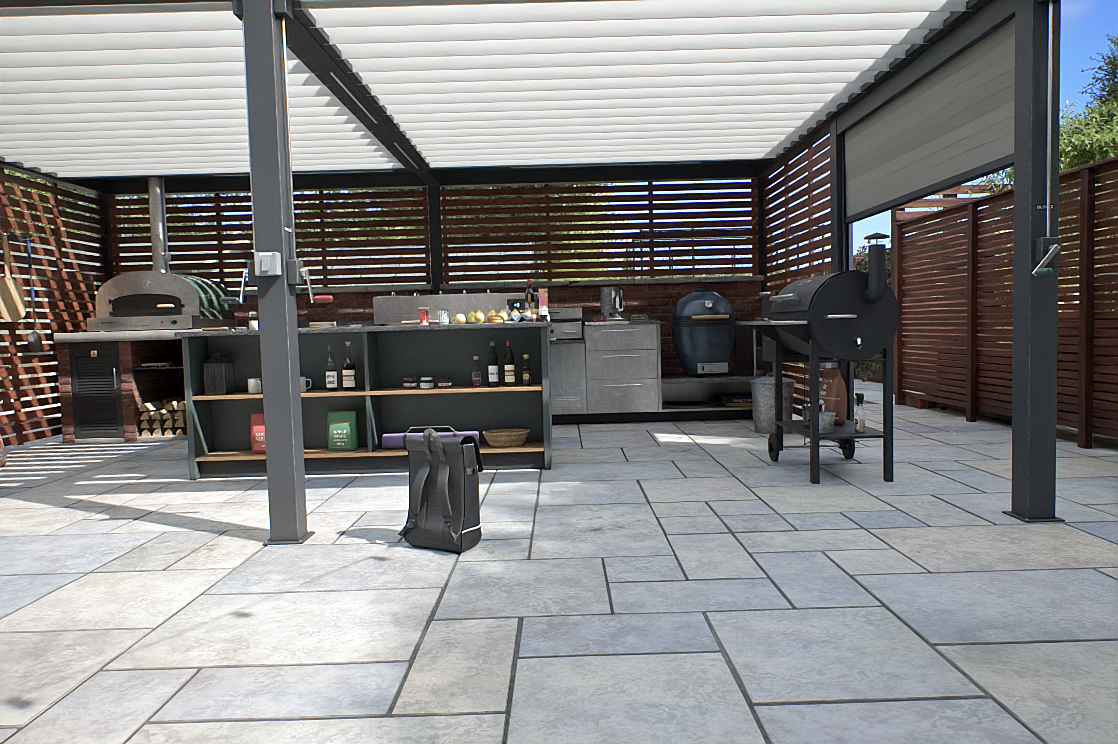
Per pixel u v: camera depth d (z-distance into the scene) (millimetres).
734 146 6100
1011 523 3168
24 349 6160
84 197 6999
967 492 3745
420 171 6636
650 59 4067
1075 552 2762
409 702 1786
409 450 3074
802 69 4276
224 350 4824
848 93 4882
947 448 4998
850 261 5303
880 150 4669
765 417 5840
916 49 3964
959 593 2386
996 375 5881
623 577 2628
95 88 4256
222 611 2413
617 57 4062
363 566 2833
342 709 1762
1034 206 3114
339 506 3821
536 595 2474
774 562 2746
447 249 7341
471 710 1741
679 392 7334
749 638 2092
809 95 4880
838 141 5253
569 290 7283
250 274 3129
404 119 5073
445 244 7355
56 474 4961
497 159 6295
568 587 2541
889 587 2456
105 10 3247
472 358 4838
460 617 2304
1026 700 1717
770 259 7130
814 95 4880
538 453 4674
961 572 2591
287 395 3140
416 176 7307
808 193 6002
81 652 2124
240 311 7278
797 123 5490
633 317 6711
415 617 2316
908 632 2103
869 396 8430
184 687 1895
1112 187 4600
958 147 3774
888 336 3944
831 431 4126
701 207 7334
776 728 1627
